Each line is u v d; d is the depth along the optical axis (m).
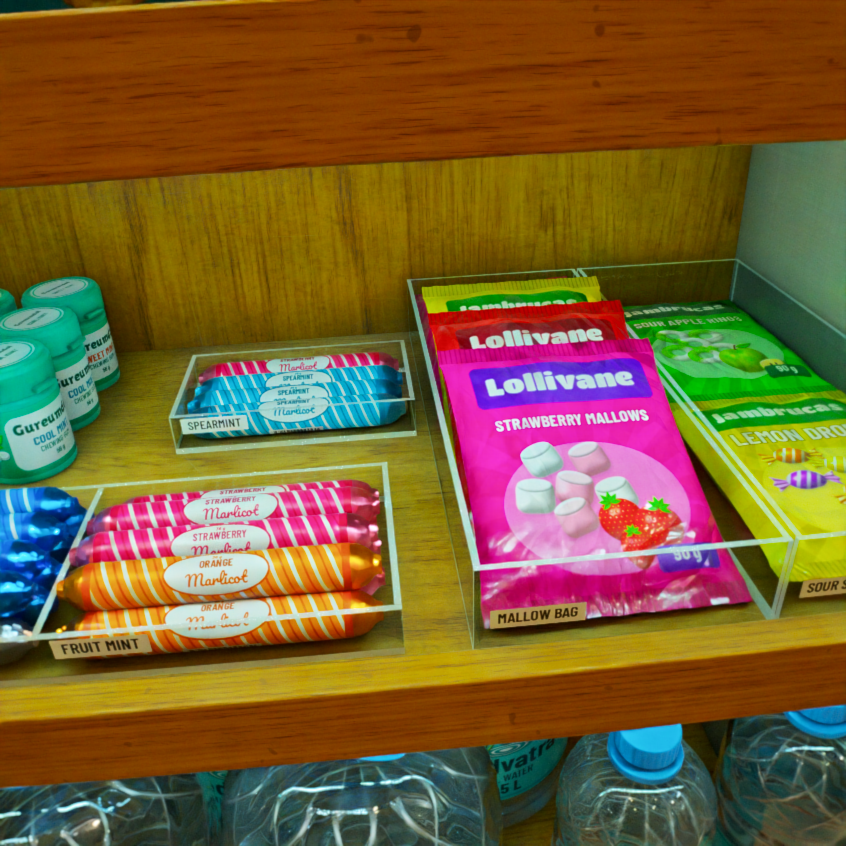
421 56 0.203
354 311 0.654
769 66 0.211
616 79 0.210
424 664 0.328
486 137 0.214
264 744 0.328
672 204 0.632
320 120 0.208
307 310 0.650
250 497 0.387
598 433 0.408
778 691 0.341
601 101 0.212
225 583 0.342
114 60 0.197
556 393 0.424
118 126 0.205
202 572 0.342
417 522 0.434
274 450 0.507
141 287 0.628
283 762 0.335
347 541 0.364
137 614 0.342
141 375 0.613
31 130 0.203
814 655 0.331
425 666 0.327
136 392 0.588
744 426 0.455
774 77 0.212
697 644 0.331
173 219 0.604
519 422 0.411
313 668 0.329
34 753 0.320
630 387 0.429
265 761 0.334
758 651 0.327
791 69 0.212
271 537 0.362
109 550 0.358
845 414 0.463
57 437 0.484
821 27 0.207
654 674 0.328
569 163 0.608
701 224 0.642
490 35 0.202
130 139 0.207
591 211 0.629
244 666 0.346
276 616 0.336
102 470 0.494
